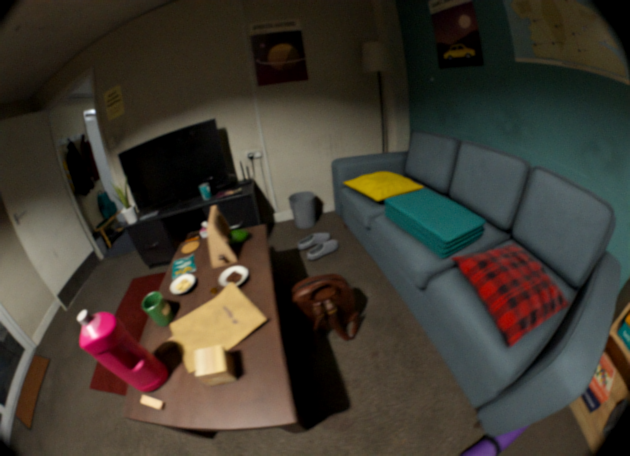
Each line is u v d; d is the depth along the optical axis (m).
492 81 0.705
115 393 0.596
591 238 0.258
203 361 0.400
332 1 1.114
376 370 0.757
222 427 0.310
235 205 1.486
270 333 0.545
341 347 0.892
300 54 1.359
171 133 1.290
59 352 0.686
